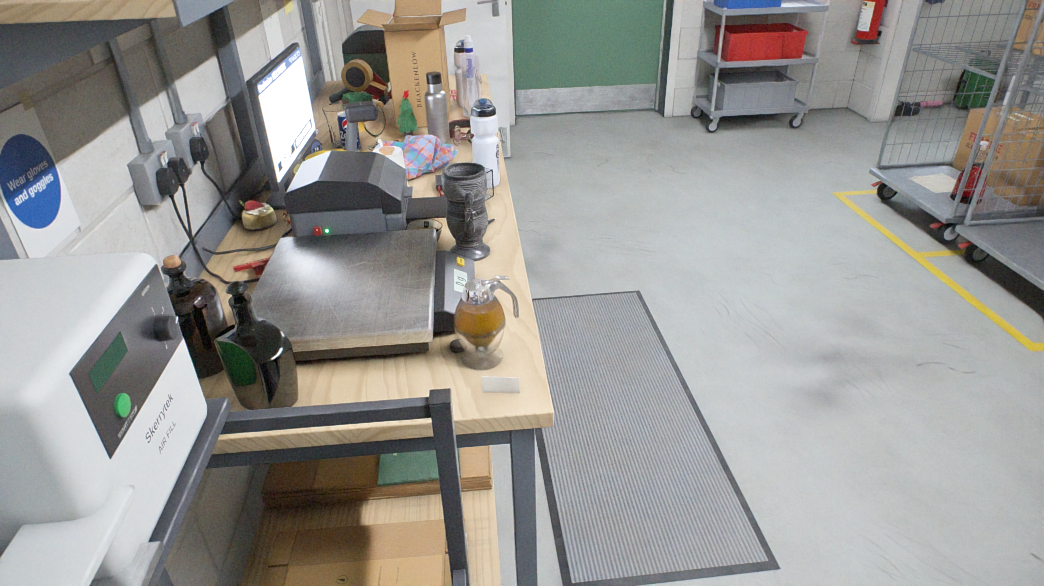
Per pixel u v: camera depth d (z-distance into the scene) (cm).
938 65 540.5
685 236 357.2
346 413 92.5
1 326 62.7
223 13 173.9
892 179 372.4
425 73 225.4
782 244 346.7
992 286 306.4
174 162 138.5
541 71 534.0
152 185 131.7
